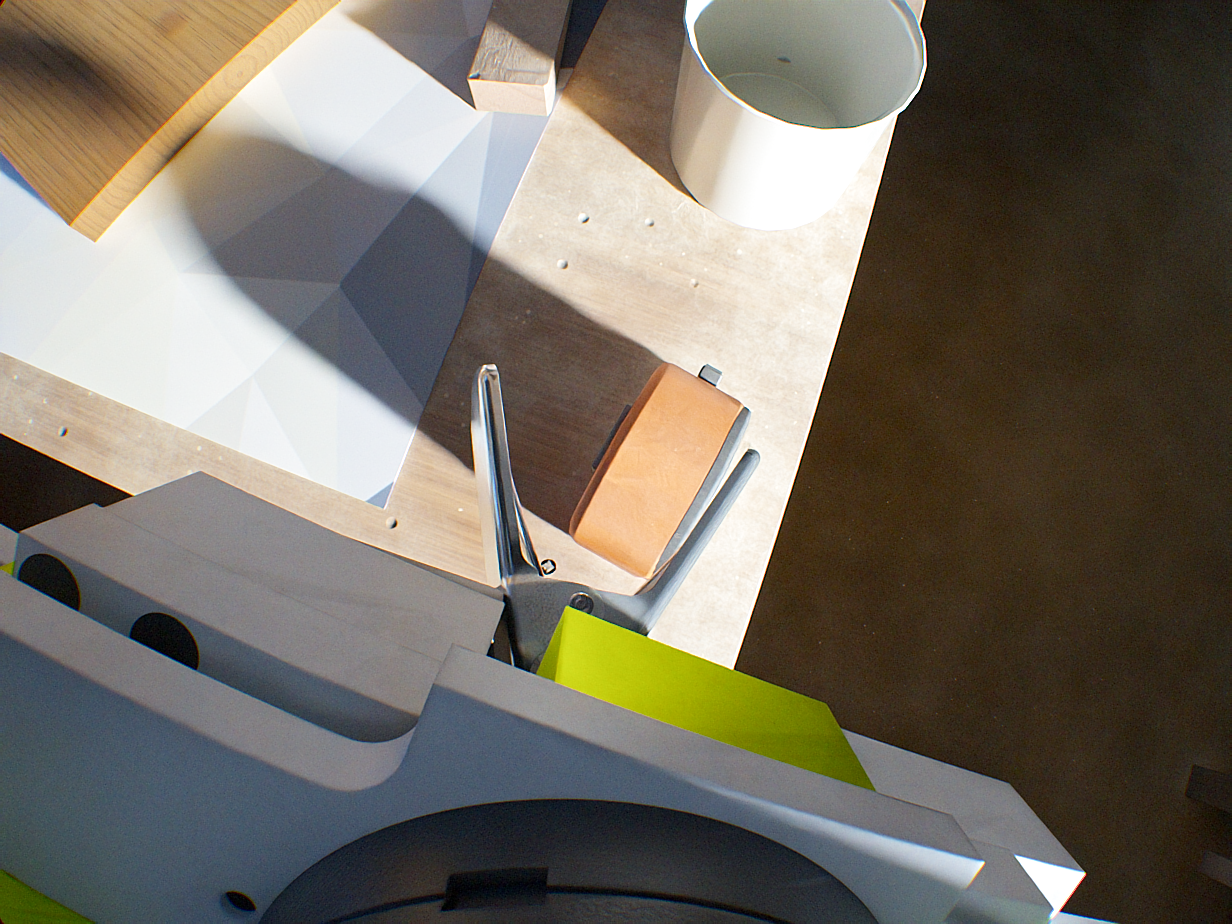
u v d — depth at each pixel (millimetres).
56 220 271
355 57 291
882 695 1053
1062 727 1062
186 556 59
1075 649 1083
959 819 77
